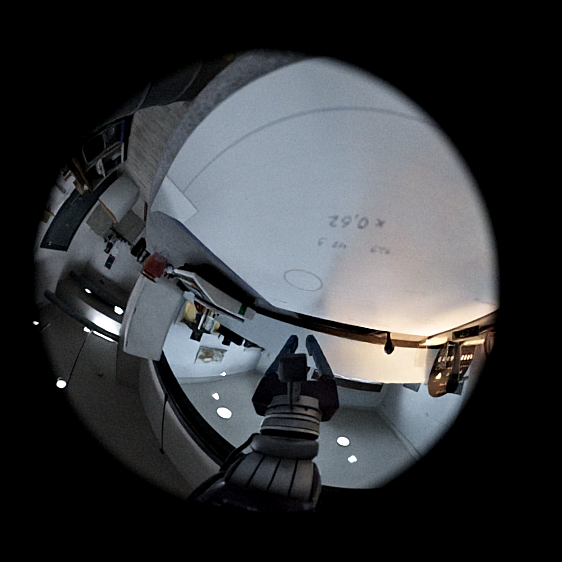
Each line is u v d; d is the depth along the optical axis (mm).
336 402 68
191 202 73
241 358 3457
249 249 113
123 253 2100
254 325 530
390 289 70
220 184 53
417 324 80
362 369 249
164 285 838
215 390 1999
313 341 217
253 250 112
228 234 101
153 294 750
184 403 459
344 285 102
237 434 864
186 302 1874
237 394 2201
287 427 50
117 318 1395
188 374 1857
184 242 172
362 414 1339
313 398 79
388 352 138
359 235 51
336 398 73
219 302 265
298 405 73
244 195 58
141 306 650
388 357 214
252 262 136
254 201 60
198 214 85
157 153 439
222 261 169
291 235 76
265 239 91
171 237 172
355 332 311
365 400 1812
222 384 2405
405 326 107
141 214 1915
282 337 448
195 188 58
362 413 1392
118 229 1524
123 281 2232
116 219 894
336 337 355
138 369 893
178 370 1663
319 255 82
